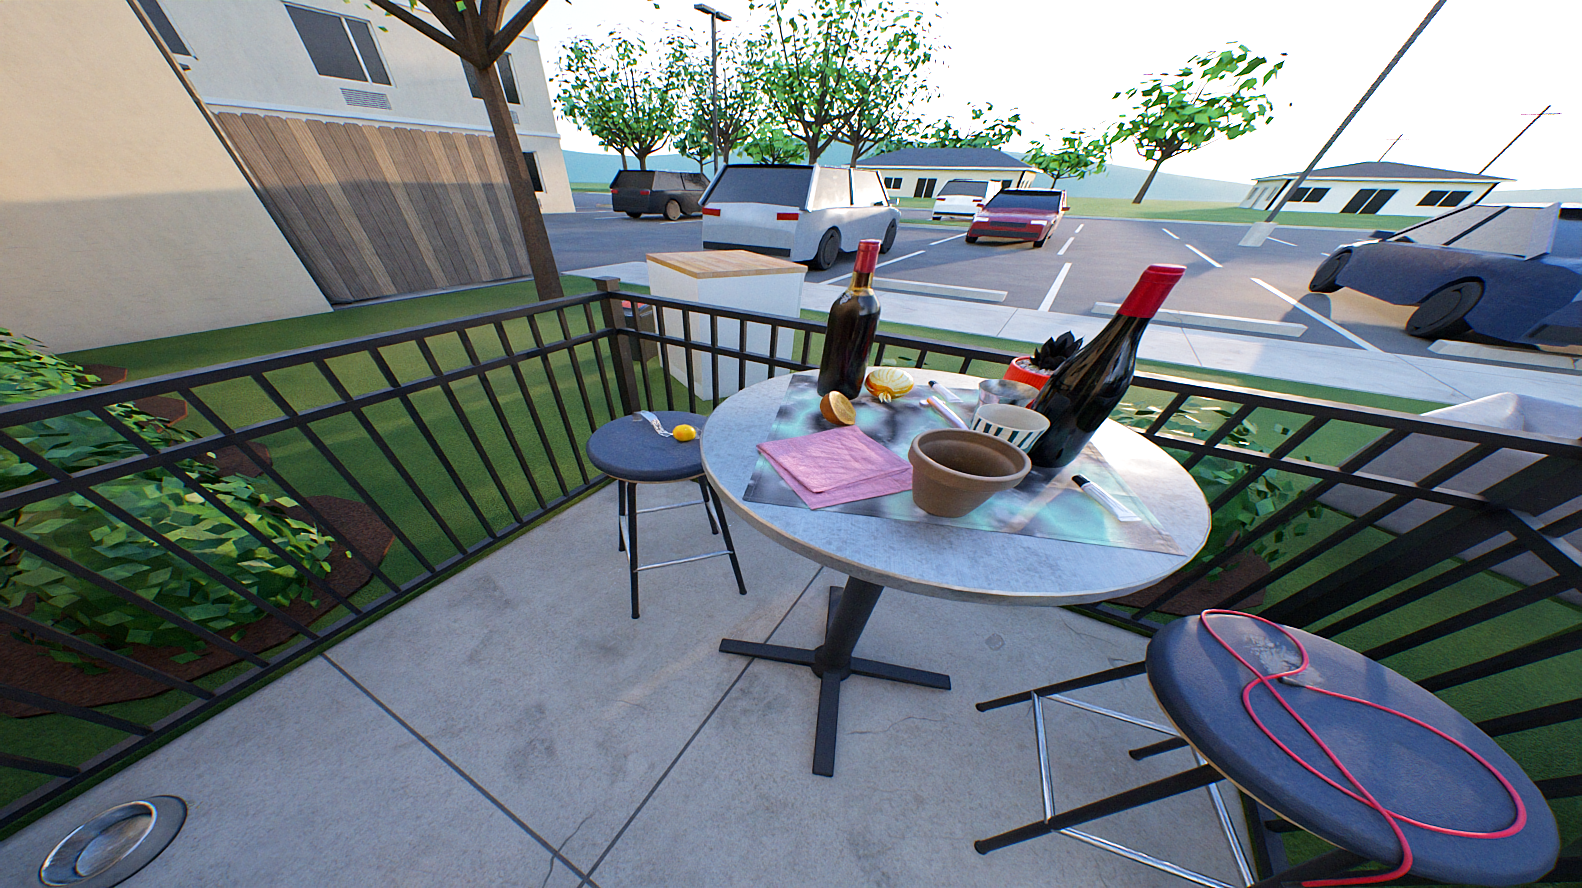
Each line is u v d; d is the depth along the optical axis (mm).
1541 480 773
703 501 1604
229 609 1231
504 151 3947
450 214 5084
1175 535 494
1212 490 1480
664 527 1835
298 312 4288
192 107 3326
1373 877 482
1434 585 868
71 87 2925
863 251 614
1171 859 961
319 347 985
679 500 1992
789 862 941
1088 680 887
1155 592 1551
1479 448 798
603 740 1136
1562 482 761
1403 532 1468
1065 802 1046
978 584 426
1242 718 574
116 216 3265
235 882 894
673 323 2795
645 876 917
